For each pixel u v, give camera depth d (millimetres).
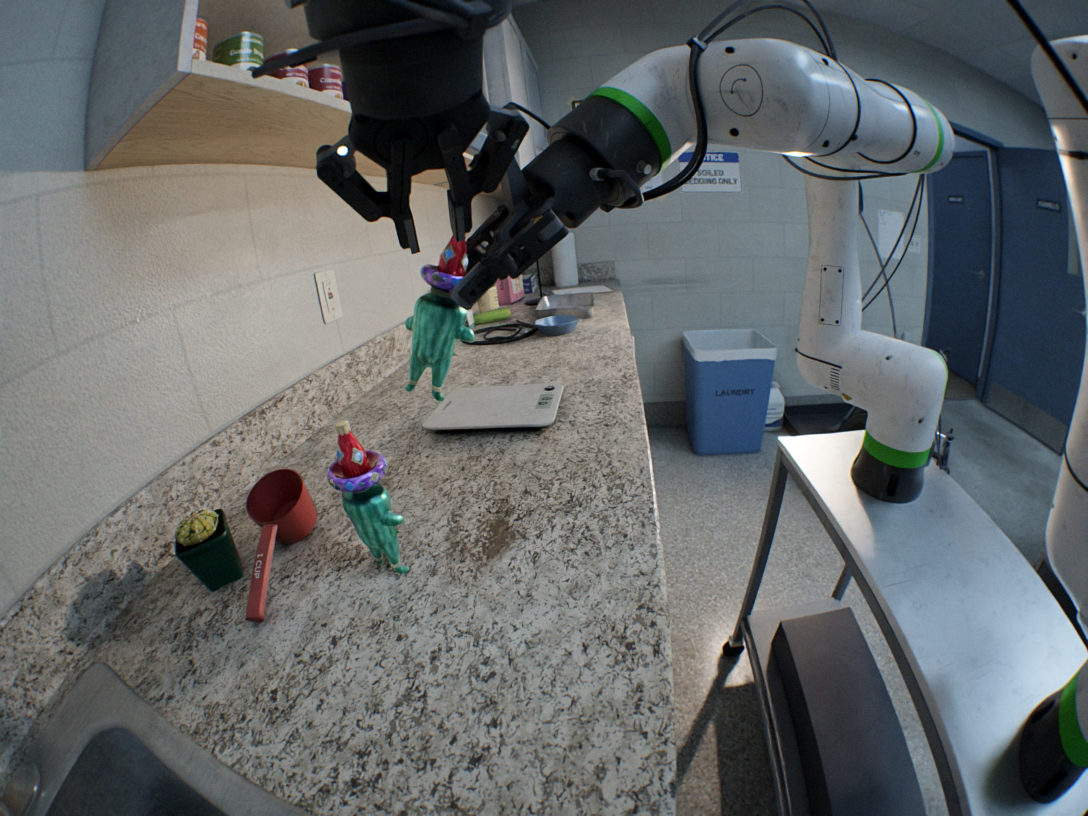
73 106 179
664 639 280
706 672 1030
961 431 1810
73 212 243
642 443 565
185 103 254
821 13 1317
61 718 118
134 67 185
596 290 1890
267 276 637
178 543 331
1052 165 782
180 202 422
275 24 370
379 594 354
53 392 249
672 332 2339
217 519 360
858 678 607
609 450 559
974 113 1219
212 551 336
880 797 334
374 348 975
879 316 2029
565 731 220
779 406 2211
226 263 537
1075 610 447
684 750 811
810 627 781
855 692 579
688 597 1324
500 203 2197
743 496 1789
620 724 220
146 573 348
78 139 211
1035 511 996
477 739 218
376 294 1018
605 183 331
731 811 607
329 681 260
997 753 111
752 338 2207
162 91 207
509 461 564
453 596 348
